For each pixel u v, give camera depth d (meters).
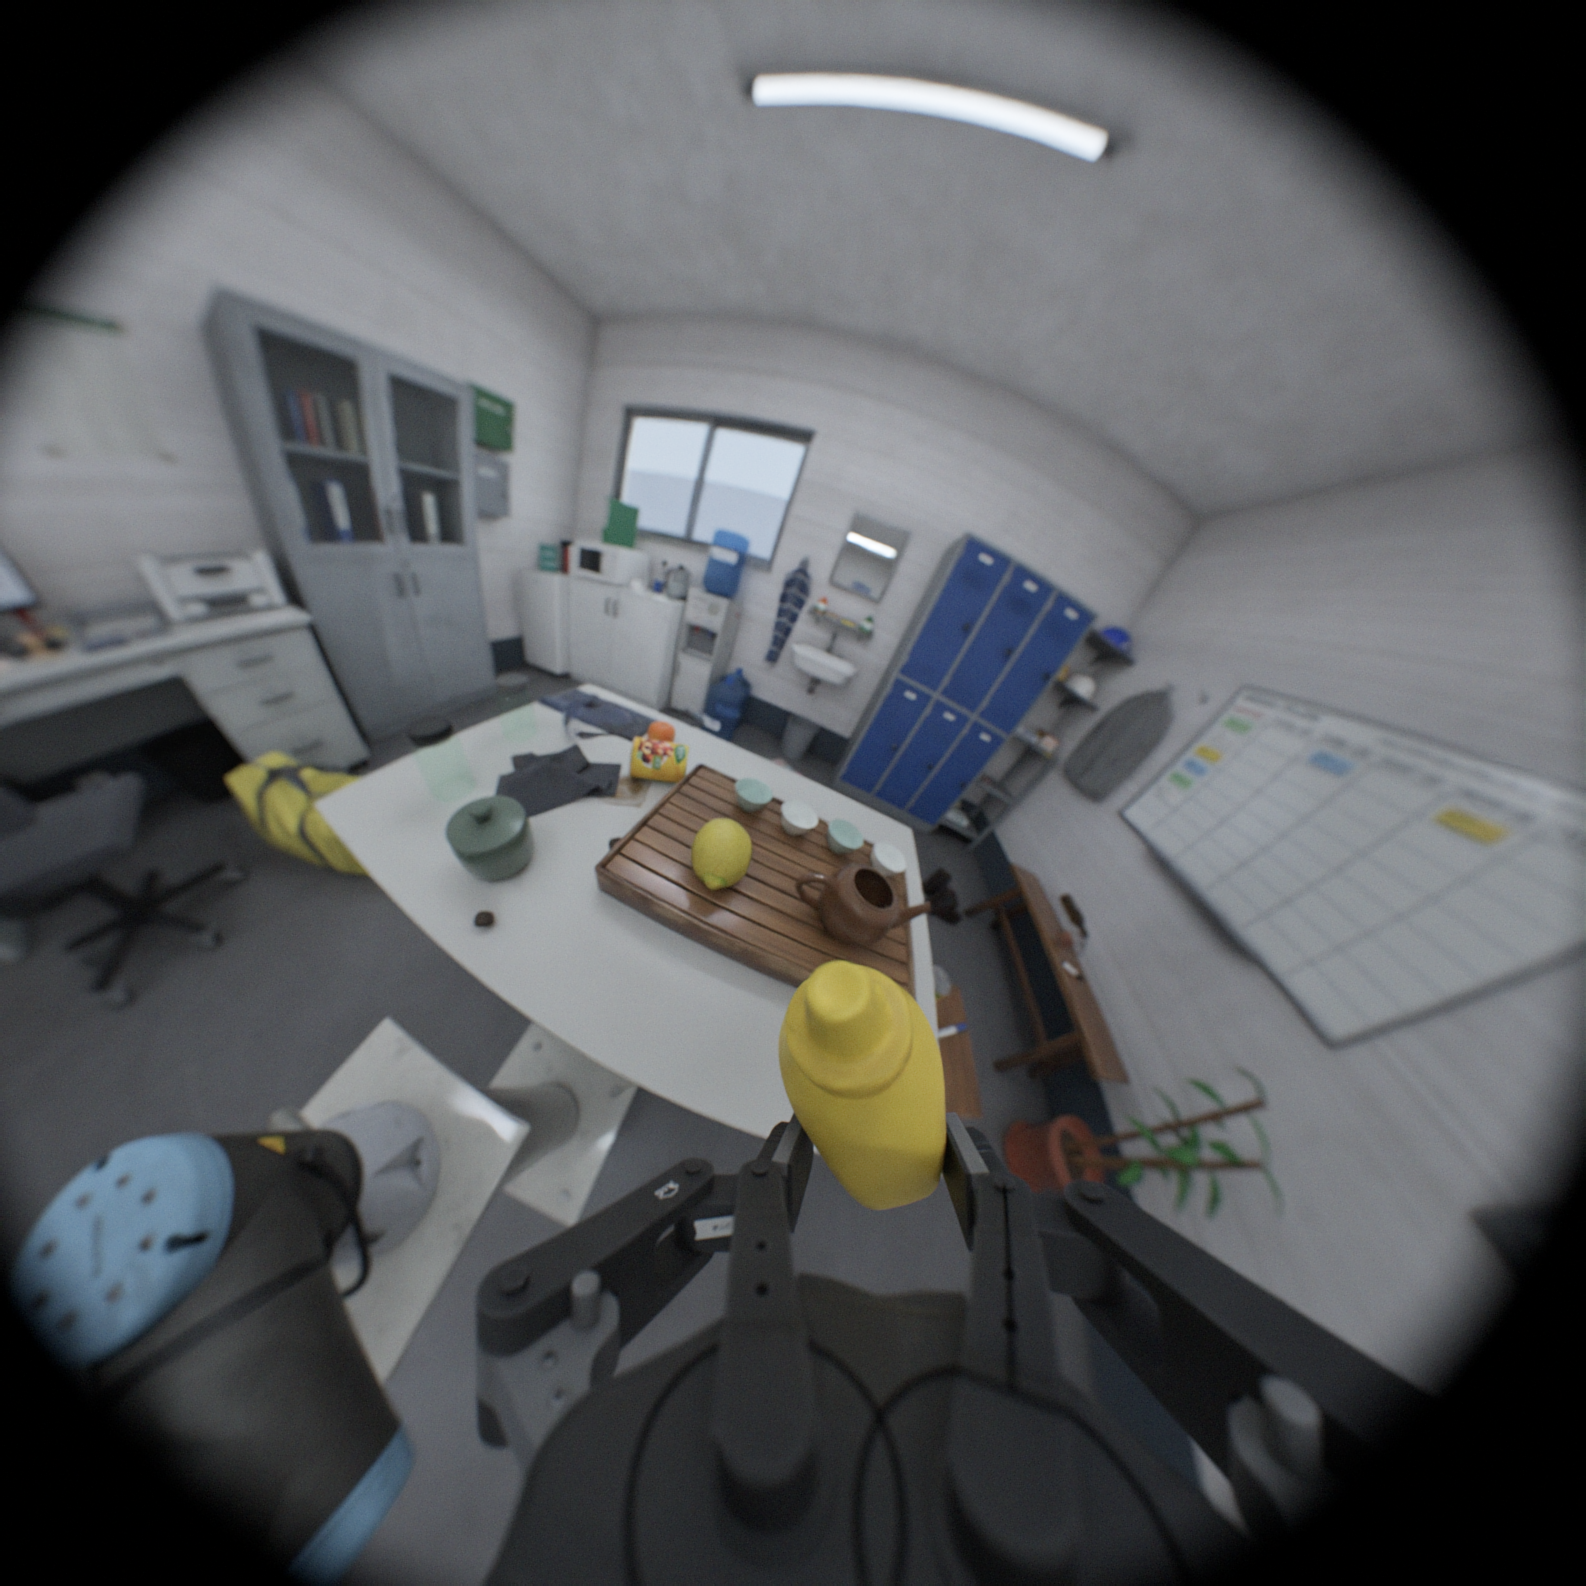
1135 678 1.149
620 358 1.123
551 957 0.268
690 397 1.247
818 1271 0.399
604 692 0.737
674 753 0.498
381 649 0.959
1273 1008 0.332
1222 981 0.483
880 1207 0.057
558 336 0.898
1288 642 0.442
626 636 1.923
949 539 1.401
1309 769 0.377
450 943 0.232
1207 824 0.676
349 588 0.720
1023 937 1.403
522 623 1.985
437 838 0.302
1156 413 0.505
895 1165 0.057
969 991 1.194
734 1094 0.230
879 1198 0.055
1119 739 1.125
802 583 1.815
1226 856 0.585
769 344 0.985
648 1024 0.256
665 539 1.909
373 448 0.527
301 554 0.511
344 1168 0.077
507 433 1.044
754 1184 0.052
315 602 0.626
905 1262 0.423
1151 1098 0.513
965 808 2.378
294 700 0.606
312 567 0.564
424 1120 0.155
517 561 1.694
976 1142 0.060
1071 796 1.435
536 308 0.710
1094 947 0.983
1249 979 0.415
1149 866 0.871
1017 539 1.259
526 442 1.222
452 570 1.101
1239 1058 0.357
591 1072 0.627
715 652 1.976
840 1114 0.066
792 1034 0.078
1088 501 0.989
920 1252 0.442
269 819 0.479
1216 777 0.674
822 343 0.933
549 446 1.358
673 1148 0.560
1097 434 0.773
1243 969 0.440
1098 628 1.326
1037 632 1.217
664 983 0.292
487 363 0.758
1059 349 0.521
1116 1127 0.553
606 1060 0.219
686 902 0.329
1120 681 1.250
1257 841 0.498
